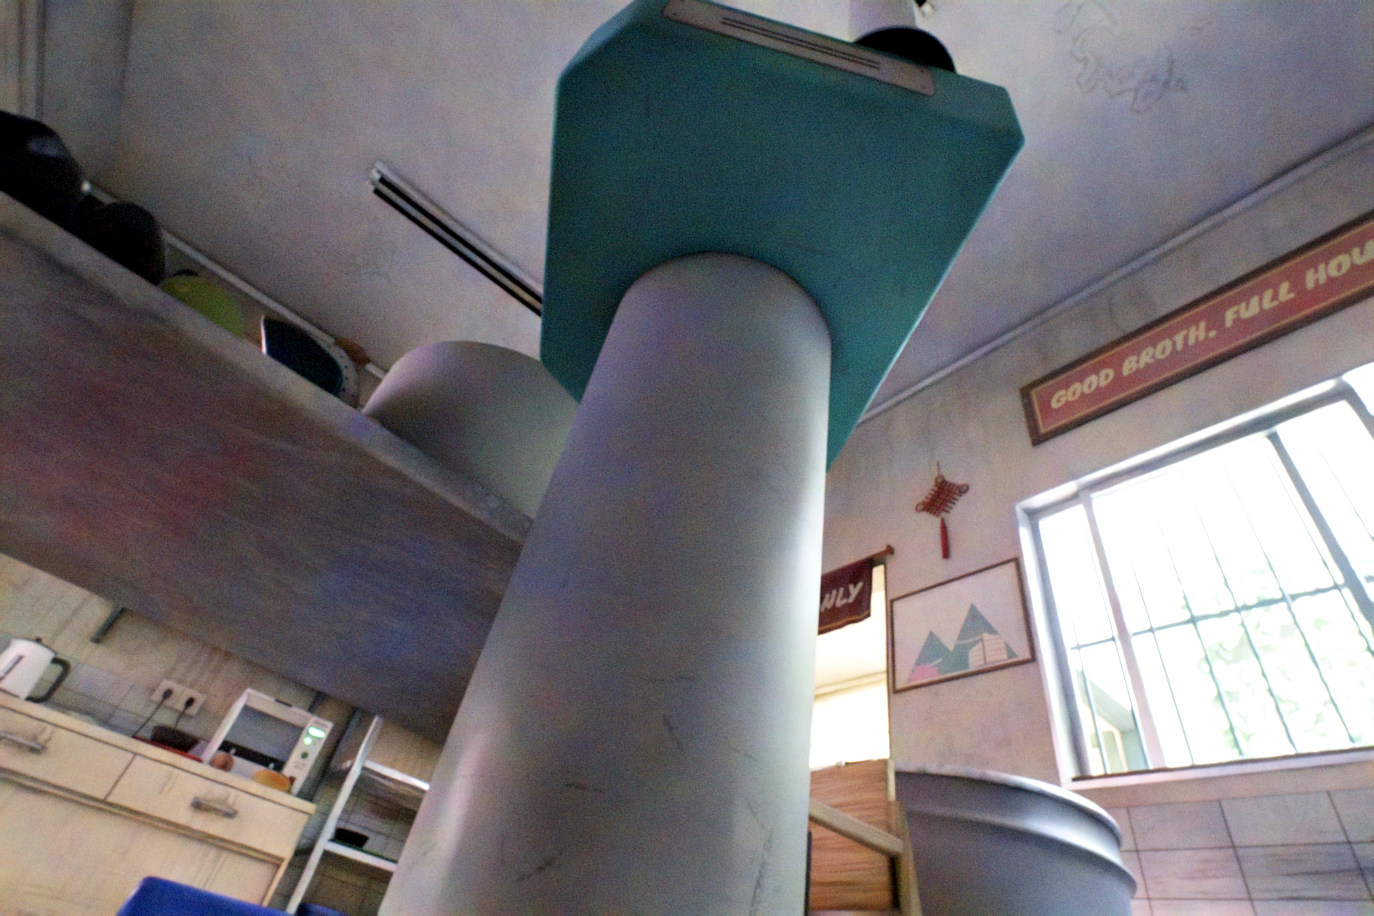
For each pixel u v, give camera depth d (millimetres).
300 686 3013
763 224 444
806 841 291
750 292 439
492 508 536
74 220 516
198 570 710
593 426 382
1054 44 2187
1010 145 381
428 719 936
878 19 492
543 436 671
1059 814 1107
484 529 539
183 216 3401
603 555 305
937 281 450
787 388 400
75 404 520
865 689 5531
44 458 594
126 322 437
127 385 488
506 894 219
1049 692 2003
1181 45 2126
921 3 2107
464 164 2896
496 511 538
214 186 3230
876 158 400
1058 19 2137
